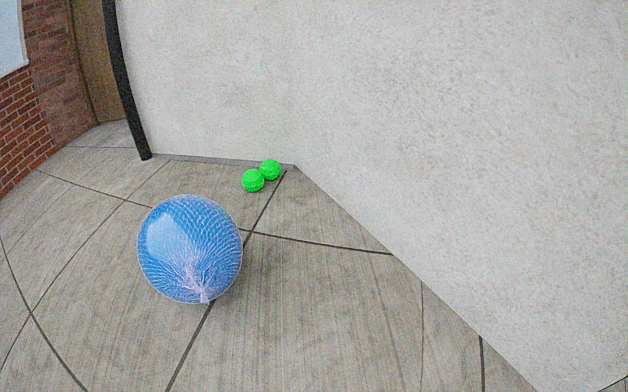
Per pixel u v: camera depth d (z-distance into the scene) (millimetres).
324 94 588
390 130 440
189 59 749
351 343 390
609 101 91
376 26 360
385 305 450
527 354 238
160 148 1070
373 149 504
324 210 706
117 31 664
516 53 183
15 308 297
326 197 755
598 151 122
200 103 858
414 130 388
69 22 1104
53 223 655
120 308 423
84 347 311
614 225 109
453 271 396
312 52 560
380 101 434
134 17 657
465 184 328
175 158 1030
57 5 889
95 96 1631
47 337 286
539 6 122
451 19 238
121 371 297
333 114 587
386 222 548
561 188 182
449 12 235
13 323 252
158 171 944
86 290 443
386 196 518
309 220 674
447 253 401
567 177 171
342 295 480
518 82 197
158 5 620
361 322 425
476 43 225
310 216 687
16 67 742
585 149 139
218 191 802
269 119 834
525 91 194
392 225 531
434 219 411
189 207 396
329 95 571
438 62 292
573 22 94
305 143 781
